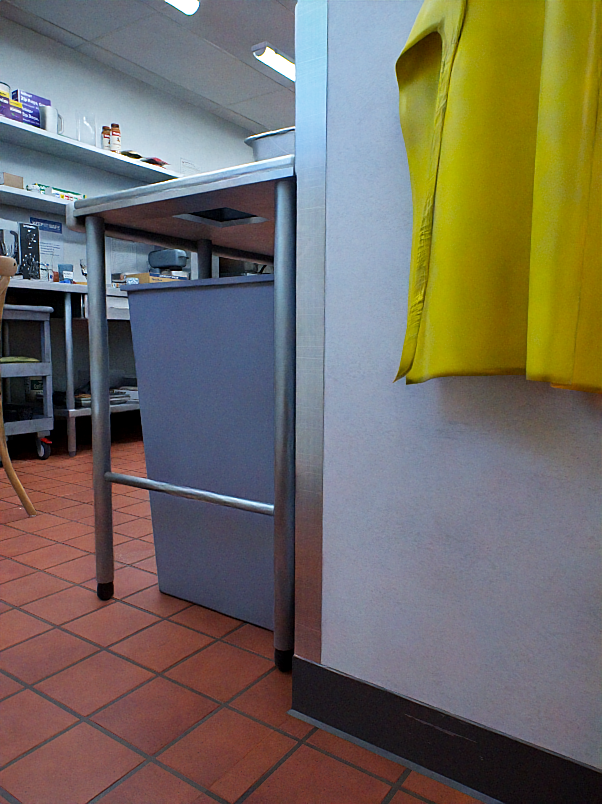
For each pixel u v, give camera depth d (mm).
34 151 3628
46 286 2925
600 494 704
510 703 787
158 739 928
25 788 828
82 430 4019
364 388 873
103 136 3814
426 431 823
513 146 677
